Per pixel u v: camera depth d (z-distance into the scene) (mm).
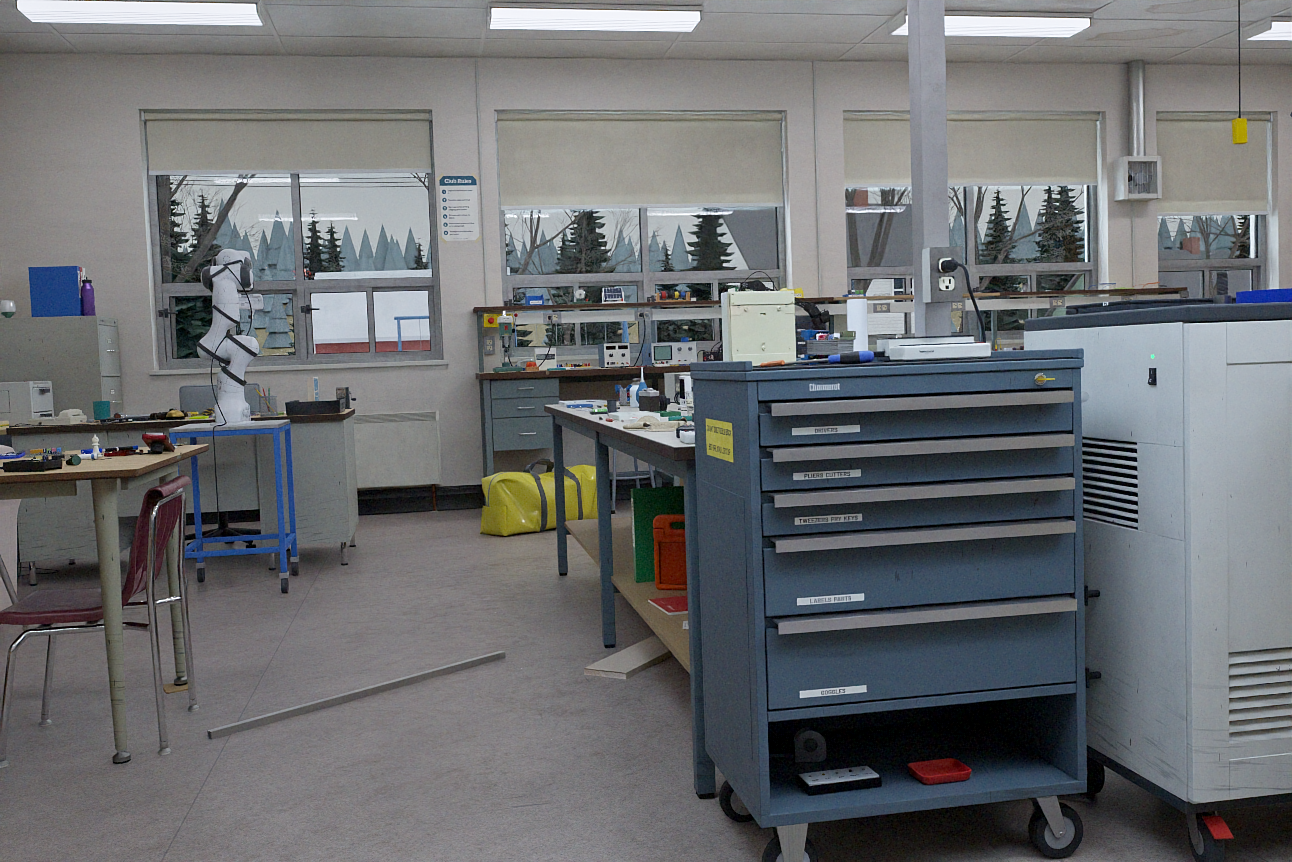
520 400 7079
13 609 2900
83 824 2466
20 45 6911
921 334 2534
